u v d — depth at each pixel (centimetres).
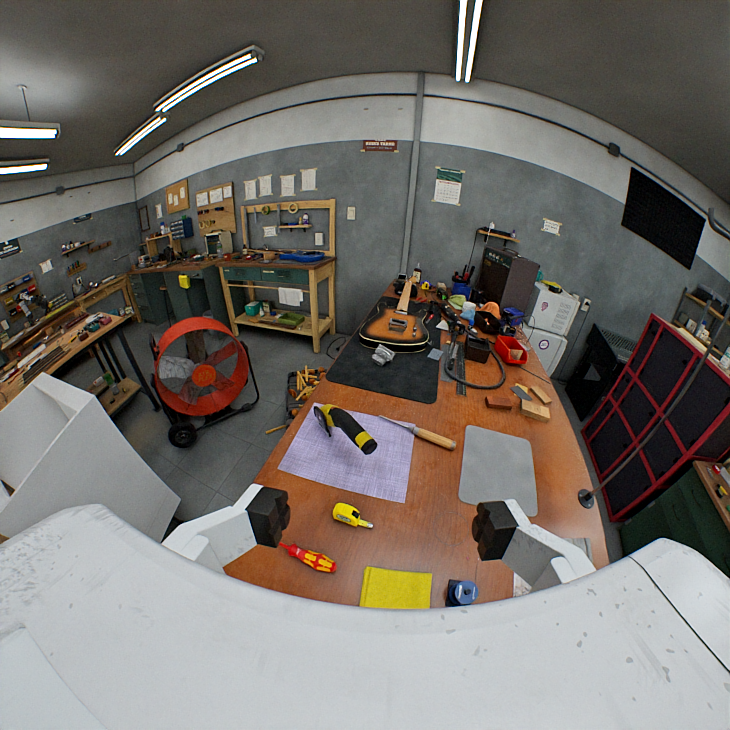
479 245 183.3
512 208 156.2
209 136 165.3
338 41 68.3
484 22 34.1
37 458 45.6
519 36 38.1
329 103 136.7
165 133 146.9
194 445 140.4
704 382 49.3
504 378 94.8
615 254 138.4
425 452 66.0
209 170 192.0
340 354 103.6
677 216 81.2
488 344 105.8
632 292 147.2
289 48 70.1
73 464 38.8
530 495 53.2
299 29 52.3
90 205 154.2
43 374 53.0
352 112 139.9
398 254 208.8
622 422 116.9
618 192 106.3
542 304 149.3
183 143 170.2
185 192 211.5
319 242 216.5
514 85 87.9
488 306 142.6
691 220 73.3
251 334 267.2
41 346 81.0
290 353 238.7
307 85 125.9
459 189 161.3
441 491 56.1
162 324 286.5
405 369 97.5
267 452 145.0
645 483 78.9
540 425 74.8
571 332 195.3
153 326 281.5
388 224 195.2
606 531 92.0
